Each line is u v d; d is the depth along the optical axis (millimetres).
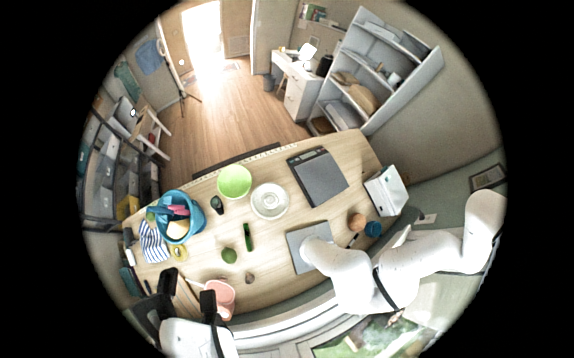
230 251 385
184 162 1288
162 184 1142
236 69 1985
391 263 153
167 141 1297
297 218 510
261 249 451
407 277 117
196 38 1980
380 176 490
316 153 573
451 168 474
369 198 601
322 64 905
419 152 761
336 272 202
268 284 410
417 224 413
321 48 1066
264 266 432
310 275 449
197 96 1612
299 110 1499
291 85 1323
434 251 102
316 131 1633
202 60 2068
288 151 587
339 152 642
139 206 602
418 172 833
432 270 91
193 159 1324
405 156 926
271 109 1740
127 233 244
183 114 1465
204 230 424
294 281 431
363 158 667
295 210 518
